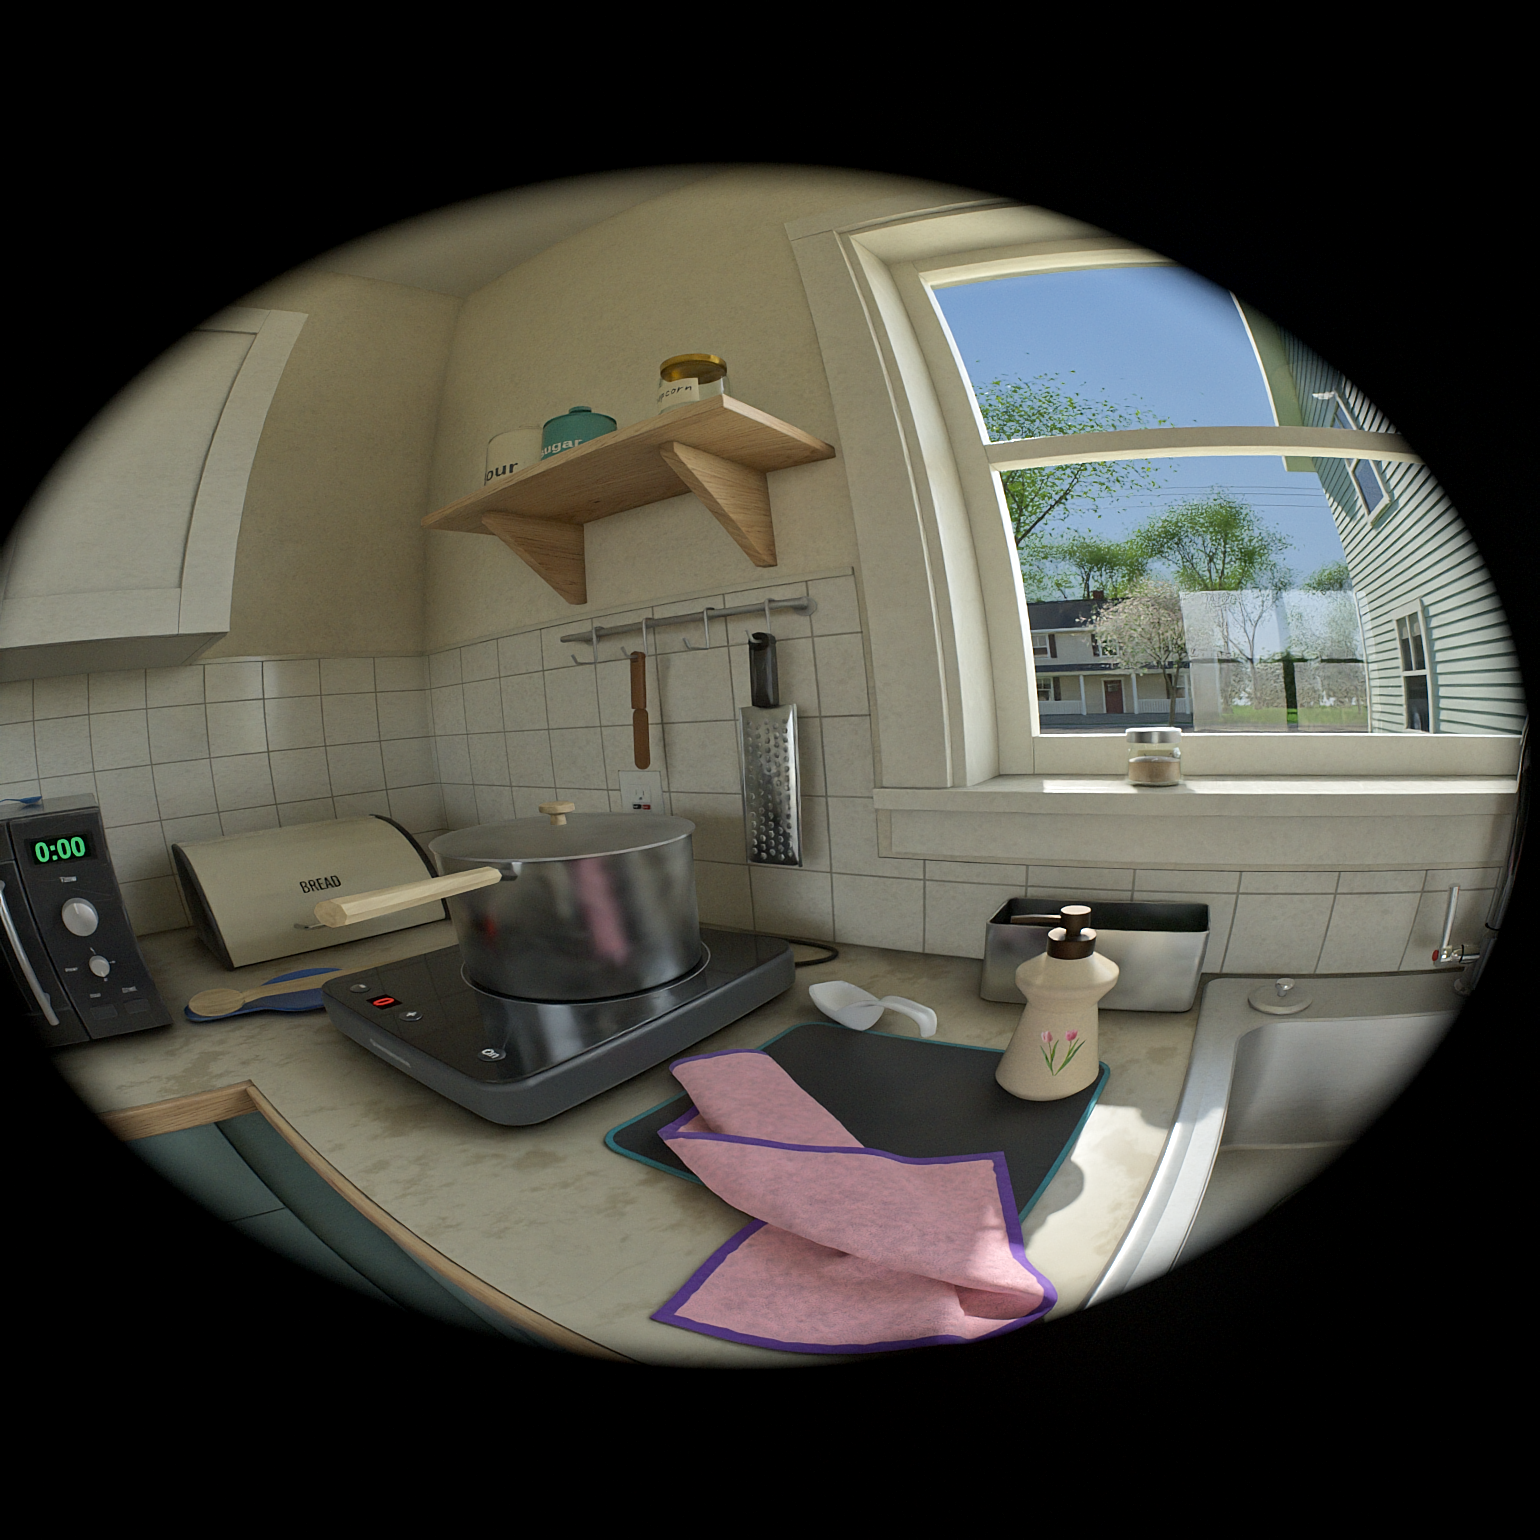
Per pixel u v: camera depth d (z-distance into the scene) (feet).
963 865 2.263
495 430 3.370
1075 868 2.039
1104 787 1.978
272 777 3.182
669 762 2.922
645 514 2.818
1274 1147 1.222
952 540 2.224
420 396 3.595
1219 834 1.726
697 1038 1.704
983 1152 1.078
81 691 2.229
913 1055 1.586
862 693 2.384
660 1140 1.237
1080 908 1.282
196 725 2.808
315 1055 1.545
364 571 3.564
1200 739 2.064
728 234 2.246
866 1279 0.695
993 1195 0.904
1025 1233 0.767
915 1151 1.123
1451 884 1.109
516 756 3.512
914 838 2.322
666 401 2.023
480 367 3.439
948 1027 1.747
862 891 2.498
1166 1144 0.939
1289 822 1.585
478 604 3.571
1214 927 1.771
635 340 2.700
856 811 2.467
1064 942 1.248
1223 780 1.904
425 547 3.858
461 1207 0.917
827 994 1.977
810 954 2.478
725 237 2.261
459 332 3.590
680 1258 0.799
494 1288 0.655
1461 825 1.187
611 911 1.697
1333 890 1.517
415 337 3.394
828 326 2.092
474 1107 1.262
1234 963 1.727
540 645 3.287
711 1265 0.770
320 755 3.421
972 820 2.195
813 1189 0.949
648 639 2.889
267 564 3.050
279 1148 1.347
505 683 3.484
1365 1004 1.223
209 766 2.876
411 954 2.541
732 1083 1.418
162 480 1.727
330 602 3.414
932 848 2.289
